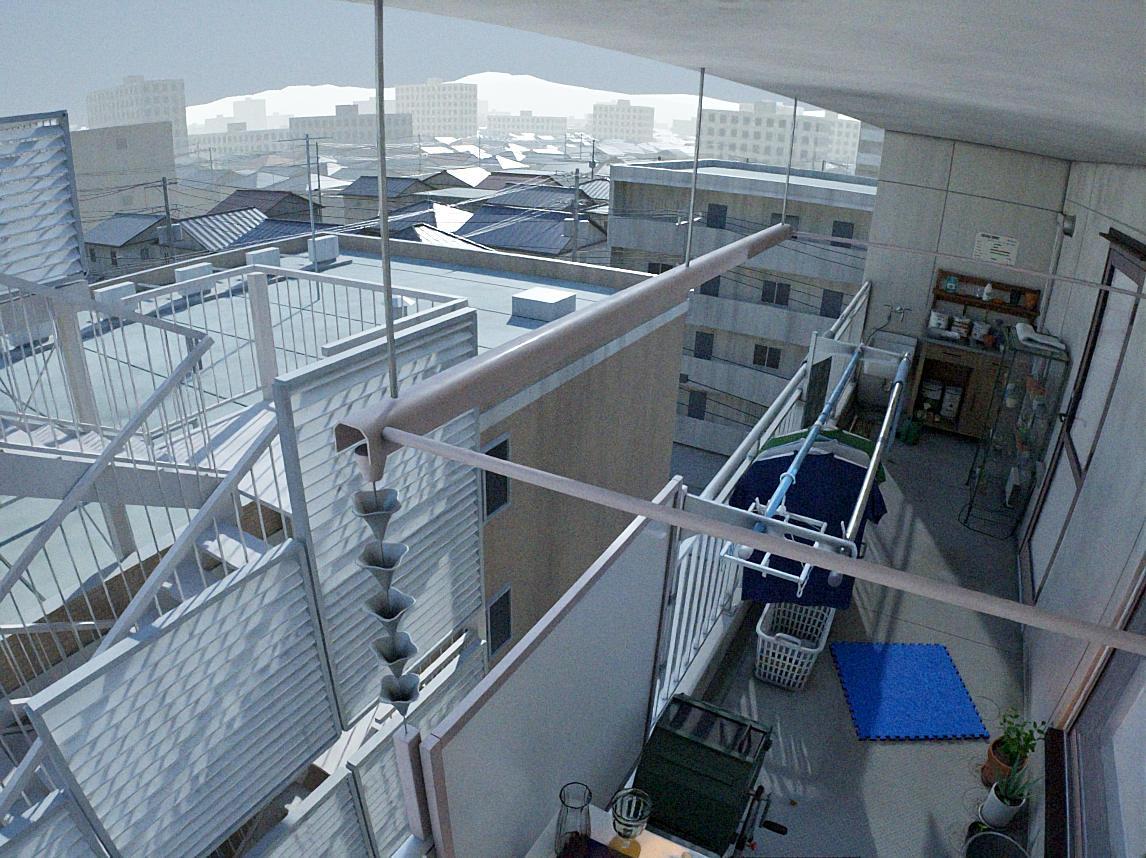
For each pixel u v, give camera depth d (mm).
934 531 4311
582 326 1213
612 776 2115
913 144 5285
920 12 568
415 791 1105
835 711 2934
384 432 816
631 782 2376
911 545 4159
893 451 5385
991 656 3228
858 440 2777
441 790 1121
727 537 634
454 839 1232
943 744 2732
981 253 5327
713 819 1822
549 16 832
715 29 864
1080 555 2722
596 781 1969
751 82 1804
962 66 880
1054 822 1889
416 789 1103
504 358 1031
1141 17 402
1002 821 2285
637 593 1841
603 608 1633
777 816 2446
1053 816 1911
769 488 2665
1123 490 2347
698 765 1869
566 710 1587
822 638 3056
